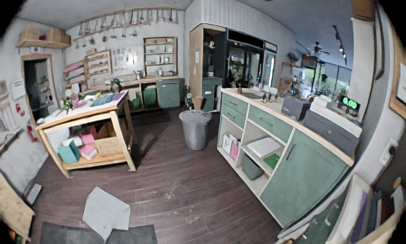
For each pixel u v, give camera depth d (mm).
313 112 492
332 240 85
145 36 2496
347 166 297
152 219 871
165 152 1733
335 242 74
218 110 2994
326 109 419
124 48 2407
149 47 2688
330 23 1000
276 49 2723
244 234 761
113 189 1075
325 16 901
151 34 2529
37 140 916
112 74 2626
